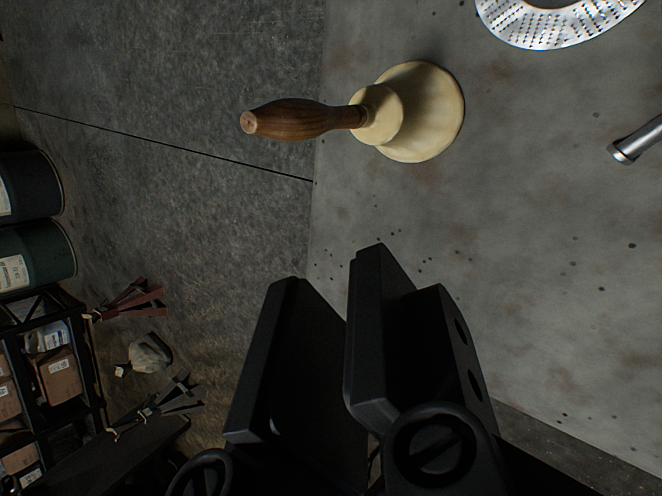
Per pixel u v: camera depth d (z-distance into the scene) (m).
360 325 0.064
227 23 1.535
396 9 0.306
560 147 0.266
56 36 2.411
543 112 0.267
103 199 2.678
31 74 2.800
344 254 0.410
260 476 0.061
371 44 0.326
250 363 0.071
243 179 1.744
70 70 2.429
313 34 1.317
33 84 2.830
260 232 1.779
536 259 0.297
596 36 0.239
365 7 0.320
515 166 0.287
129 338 3.131
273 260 1.780
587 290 0.282
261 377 0.067
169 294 2.494
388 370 0.056
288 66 1.417
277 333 0.076
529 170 0.282
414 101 0.280
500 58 0.273
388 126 0.277
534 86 0.265
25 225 3.245
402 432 0.050
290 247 1.687
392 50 0.317
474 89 0.288
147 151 2.160
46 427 3.678
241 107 1.622
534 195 0.285
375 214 0.373
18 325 3.191
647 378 0.275
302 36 1.345
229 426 0.061
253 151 1.654
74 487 2.576
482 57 0.279
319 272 0.440
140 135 2.156
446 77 0.292
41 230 3.225
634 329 0.271
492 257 0.317
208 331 2.329
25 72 2.854
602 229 0.265
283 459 0.062
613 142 0.248
